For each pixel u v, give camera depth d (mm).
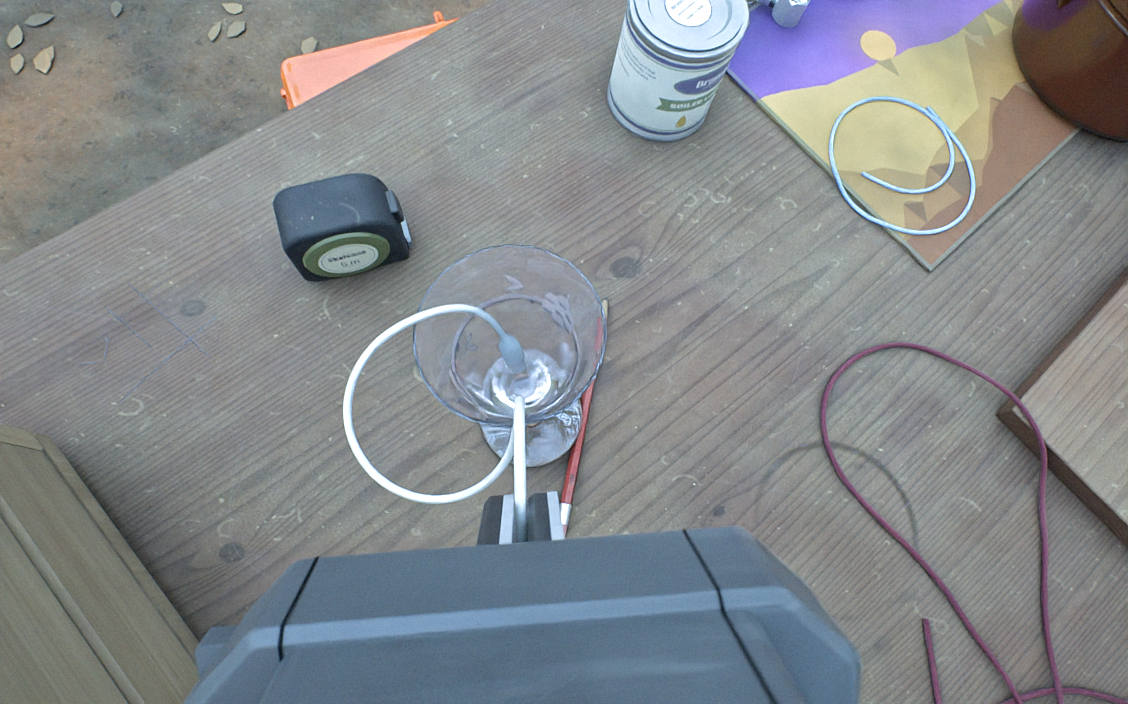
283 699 95
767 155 543
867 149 551
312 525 419
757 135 548
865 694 420
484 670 99
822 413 473
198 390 438
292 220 411
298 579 121
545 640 105
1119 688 437
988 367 502
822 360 490
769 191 532
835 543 449
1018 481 476
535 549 128
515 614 109
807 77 568
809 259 516
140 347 443
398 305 471
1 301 444
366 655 103
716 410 470
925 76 582
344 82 524
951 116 571
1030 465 481
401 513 427
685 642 103
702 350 483
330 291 469
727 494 452
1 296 445
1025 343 512
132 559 382
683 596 112
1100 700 434
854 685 116
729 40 451
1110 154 580
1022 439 483
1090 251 545
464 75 538
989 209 544
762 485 456
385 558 127
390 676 99
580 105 540
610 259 499
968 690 427
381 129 514
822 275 513
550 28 562
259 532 415
